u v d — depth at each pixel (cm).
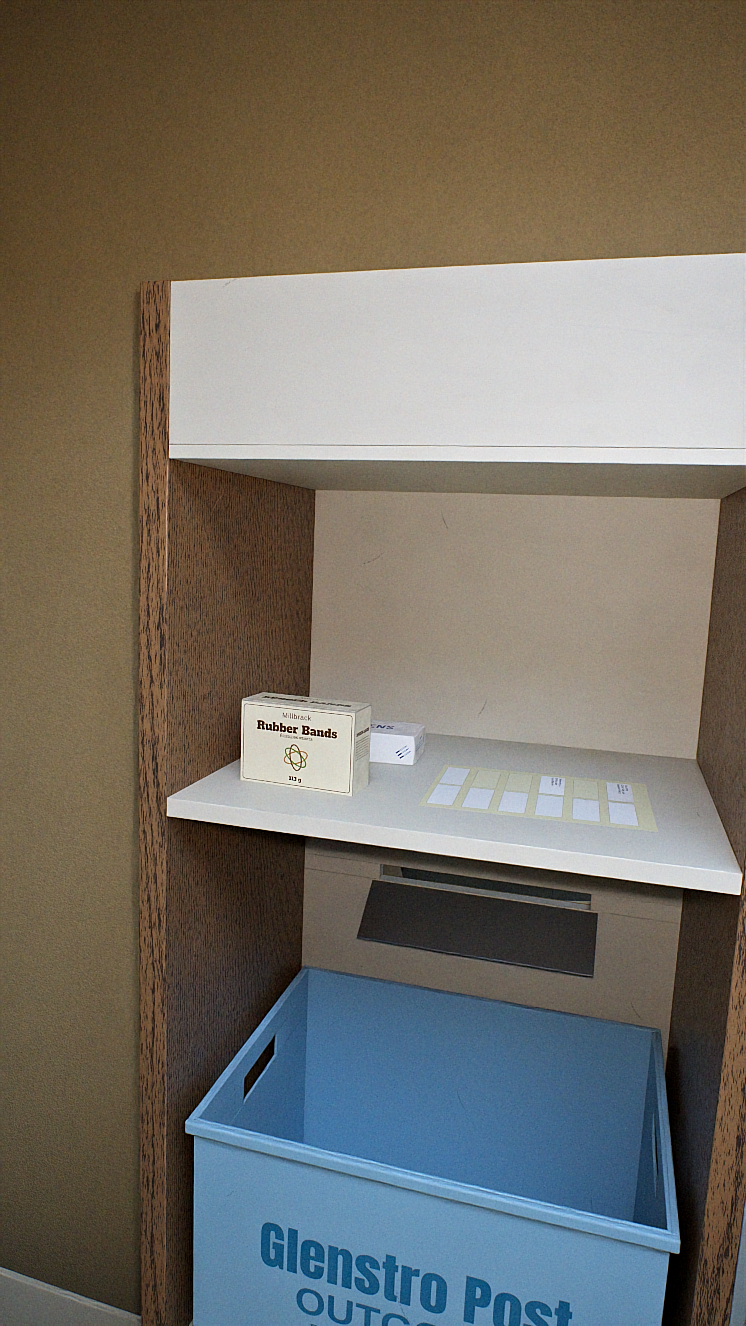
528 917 107.5
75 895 116.4
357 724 80.4
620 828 74.4
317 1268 82.1
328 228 95.4
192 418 72.7
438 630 108.0
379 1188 79.2
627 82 85.1
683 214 85.2
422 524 106.9
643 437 62.8
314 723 81.2
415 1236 78.7
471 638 106.9
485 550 105.1
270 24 94.4
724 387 60.9
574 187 87.7
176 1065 84.0
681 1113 88.0
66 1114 121.6
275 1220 82.9
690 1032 86.6
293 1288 83.3
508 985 111.2
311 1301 82.9
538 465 67.5
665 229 85.8
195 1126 83.3
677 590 99.4
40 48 102.5
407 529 107.5
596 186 87.1
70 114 102.5
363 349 67.9
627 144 85.8
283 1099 109.0
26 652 113.7
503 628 105.6
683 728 101.1
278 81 94.9
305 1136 118.5
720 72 82.7
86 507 108.4
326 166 94.6
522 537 103.6
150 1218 84.6
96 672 111.0
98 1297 124.3
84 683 111.7
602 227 87.5
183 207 99.9
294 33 93.8
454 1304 78.5
